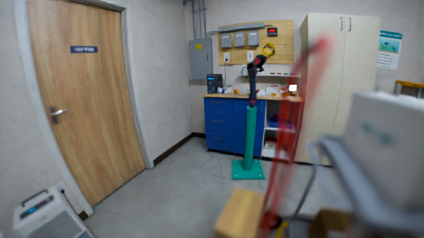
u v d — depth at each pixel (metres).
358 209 0.215
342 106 1.161
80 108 0.983
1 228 0.377
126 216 1.060
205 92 2.326
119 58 1.253
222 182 1.502
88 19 0.854
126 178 1.511
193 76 2.187
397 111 0.206
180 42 2.016
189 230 0.966
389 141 0.229
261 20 1.548
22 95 0.526
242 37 1.668
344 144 0.483
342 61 1.017
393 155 0.209
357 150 0.379
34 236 0.417
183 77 2.237
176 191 1.397
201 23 1.911
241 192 0.789
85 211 0.960
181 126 2.362
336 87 1.135
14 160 0.500
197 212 1.137
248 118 1.417
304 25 1.188
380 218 0.161
